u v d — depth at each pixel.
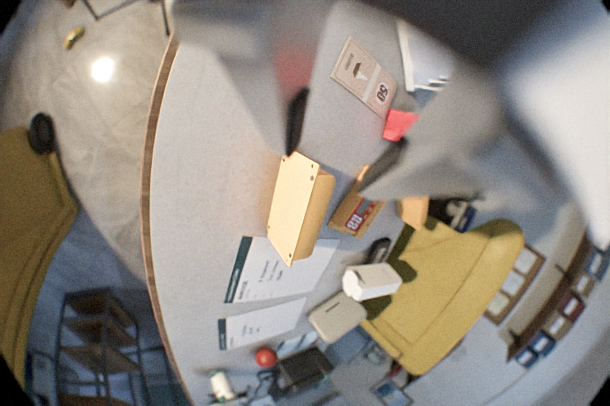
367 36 0.238
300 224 0.221
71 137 0.516
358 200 0.338
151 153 0.166
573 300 0.501
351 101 0.276
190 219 0.219
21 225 0.199
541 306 0.852
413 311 0.651
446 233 0.656
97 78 0.503
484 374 1.058
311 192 0.207
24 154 0.231
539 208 1.050
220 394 0.329
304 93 0.054
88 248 0.736
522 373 0.718
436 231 0.687
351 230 0.361
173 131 0.170
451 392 1.247
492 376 0.976
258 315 0.373
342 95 0.263
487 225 0.533
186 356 0.311
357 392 2.170
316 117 0.257
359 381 2.265
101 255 0.806
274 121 0.053
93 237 0.748
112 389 1.040
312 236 0.238
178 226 0.213
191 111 0.172
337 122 0.279
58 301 0.581
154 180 0.177
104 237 0.797
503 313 1.146
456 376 1.293
